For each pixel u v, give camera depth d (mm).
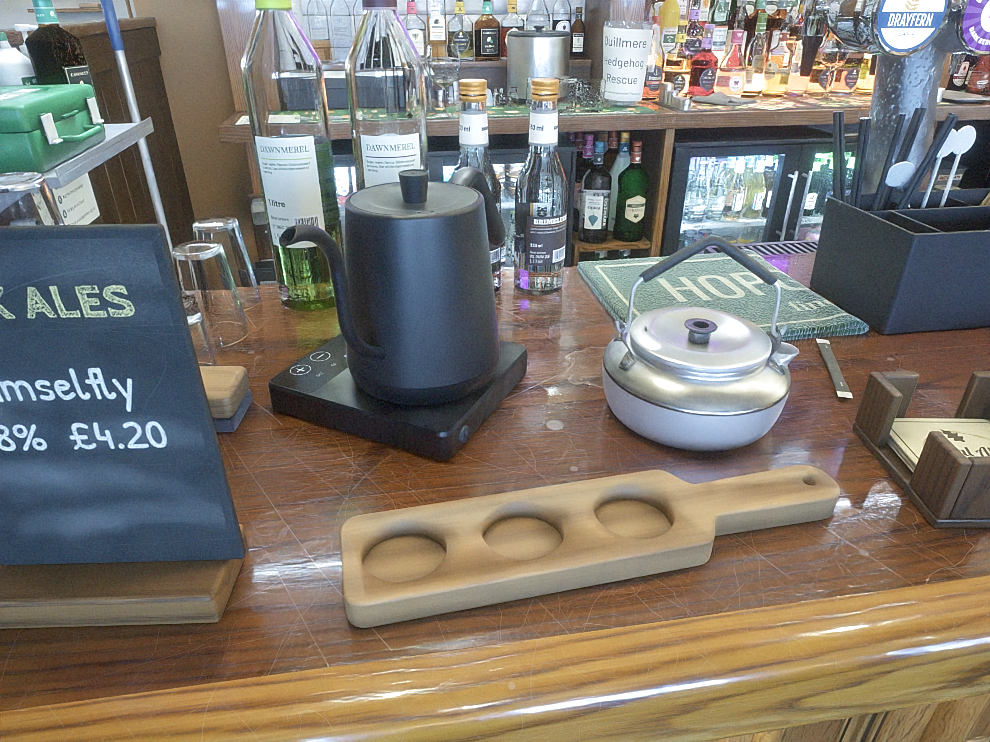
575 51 2435
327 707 329
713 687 350
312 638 364
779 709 365
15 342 312
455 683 340
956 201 765
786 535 433
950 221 746
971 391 513
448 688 338
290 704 330
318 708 329
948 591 392
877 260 683
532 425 544
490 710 334
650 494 445
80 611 363
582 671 347
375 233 464
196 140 2488
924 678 374
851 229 717
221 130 1894
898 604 384
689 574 404
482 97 683
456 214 465
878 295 687
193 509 365
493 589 377
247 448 517
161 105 2325
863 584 397
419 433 497
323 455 509
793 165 2243
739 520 428
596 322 715
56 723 321
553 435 532
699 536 404
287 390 544
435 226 460
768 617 376
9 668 348
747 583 398
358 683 340
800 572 405
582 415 557
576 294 782
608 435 532
